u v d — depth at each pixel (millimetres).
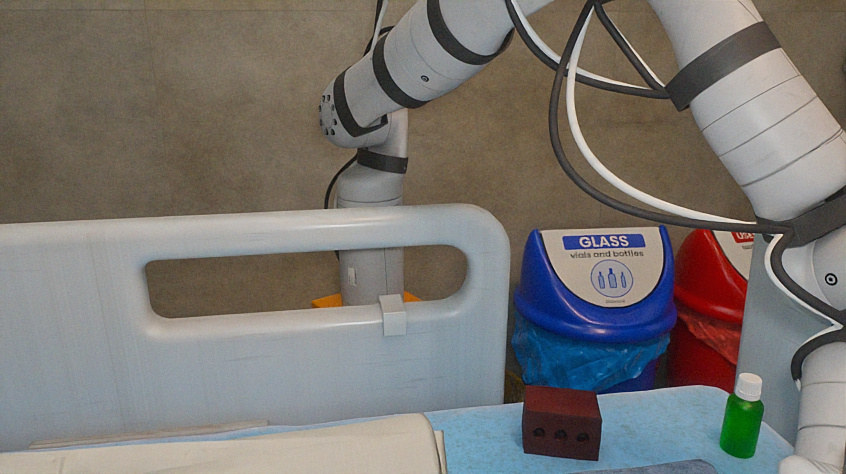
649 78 443
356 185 777
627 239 1485
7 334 633
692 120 1690
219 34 1431
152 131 1476
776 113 377
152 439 642
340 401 721
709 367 1562
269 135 1523
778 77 379
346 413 727
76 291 630
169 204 1538
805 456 346
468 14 499
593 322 1384
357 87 682
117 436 683
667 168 1725
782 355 698
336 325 690
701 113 410
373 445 523
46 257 614
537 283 1455
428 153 1601
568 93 427
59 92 1417
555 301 1420
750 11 397
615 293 1425
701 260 1516
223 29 1429
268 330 679
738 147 395
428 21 540
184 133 1489
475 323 716
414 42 565
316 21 1456
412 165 1605
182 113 1474
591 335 1377
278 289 1656
